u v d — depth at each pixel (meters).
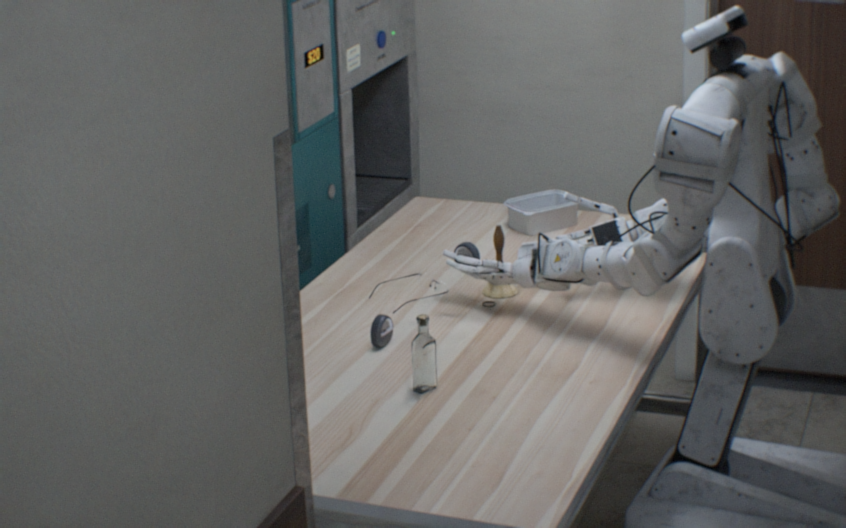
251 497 1.915
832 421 4.287
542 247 3.168
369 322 3.253
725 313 2.931
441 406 2.841
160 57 1.597
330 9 3.768
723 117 2.707
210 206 1.740
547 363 3.013
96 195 1.501
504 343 3.118
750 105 2.826
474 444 2.685
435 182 4.703
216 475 1.814
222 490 1.833
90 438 1.529
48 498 1.460
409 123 4.459
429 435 2.726
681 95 4.331
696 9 4.215
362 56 4.052
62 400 1.472
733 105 2.737
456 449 2.669
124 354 1.582
